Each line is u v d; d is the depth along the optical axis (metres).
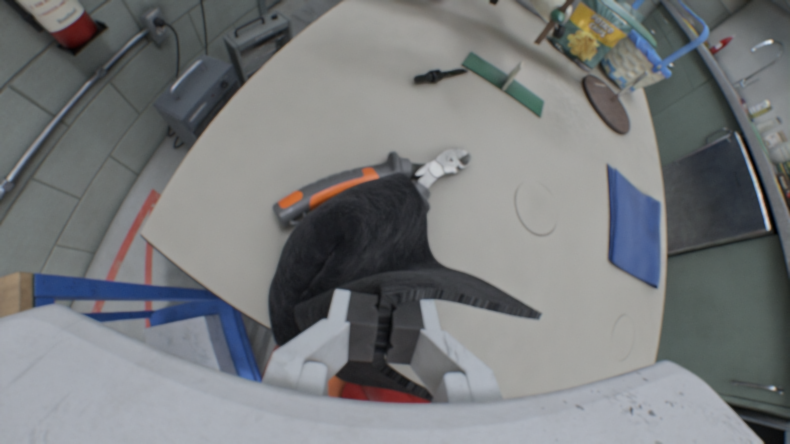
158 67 0.659
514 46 0.367
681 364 0.606
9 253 0.331
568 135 0.330
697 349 0.573
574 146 0.327
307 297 0.175
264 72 0.250
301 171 0.230
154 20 0.501
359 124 0.256
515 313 0.109
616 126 0.367
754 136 0.541
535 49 0.384
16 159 0.305
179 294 0.397
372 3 0.324
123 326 0.637
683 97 0.990
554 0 0.189
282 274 0.182
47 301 0.125
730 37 0.916
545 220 0.275
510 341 0.228
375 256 0.193
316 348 0.059
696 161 0.824
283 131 0.236
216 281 0.186
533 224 0.270
